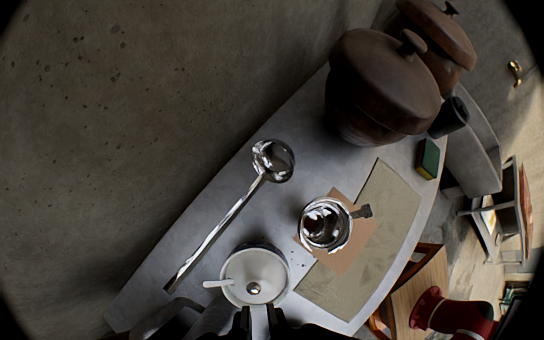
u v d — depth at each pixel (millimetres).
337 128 287
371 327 524
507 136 304
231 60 220
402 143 333
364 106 183
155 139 204
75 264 149
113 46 86
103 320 323
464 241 682
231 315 190
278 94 439
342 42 183
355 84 178
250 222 299
